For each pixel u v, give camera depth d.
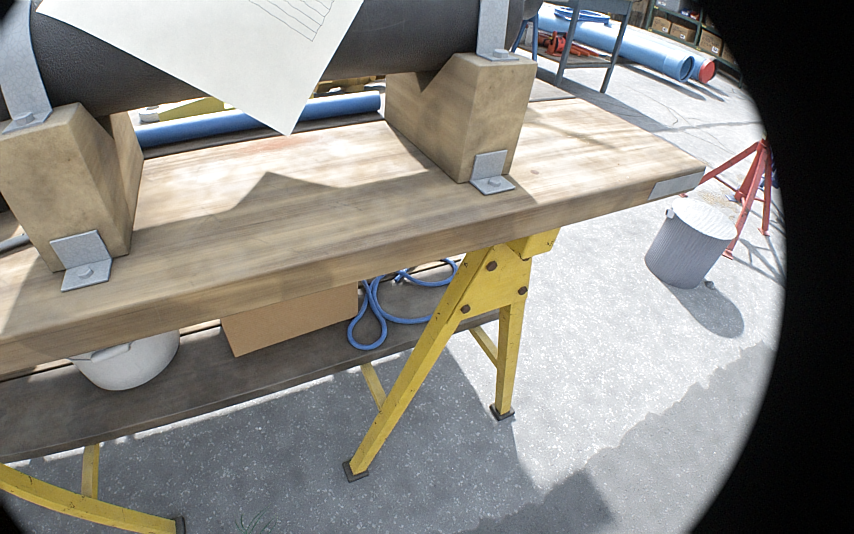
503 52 0.328
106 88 0.266
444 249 0.364
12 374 0.756
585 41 4.542
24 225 0.263
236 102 0.299
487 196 0.384
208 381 0.766
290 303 0.770
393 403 0.712
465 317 0.571
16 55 0.219
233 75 0.287
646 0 5.427
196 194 0.388
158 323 0.296
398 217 0.356
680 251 1.304
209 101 0.510
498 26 0.334
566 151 0.467
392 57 0.336
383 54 0.329
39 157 0.239
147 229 0.343
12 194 0.245
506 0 0.323
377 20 0.300
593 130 0.524
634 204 0.443
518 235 0.393
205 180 0.410
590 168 0.434
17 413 0.687
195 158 0.450
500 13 0.328
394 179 0.409
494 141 0.379
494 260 0.500
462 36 0.336
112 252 0.307
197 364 0.796
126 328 0.287
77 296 0.279
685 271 1.323
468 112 0.351
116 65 0.254
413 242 0.342
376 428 0.776
